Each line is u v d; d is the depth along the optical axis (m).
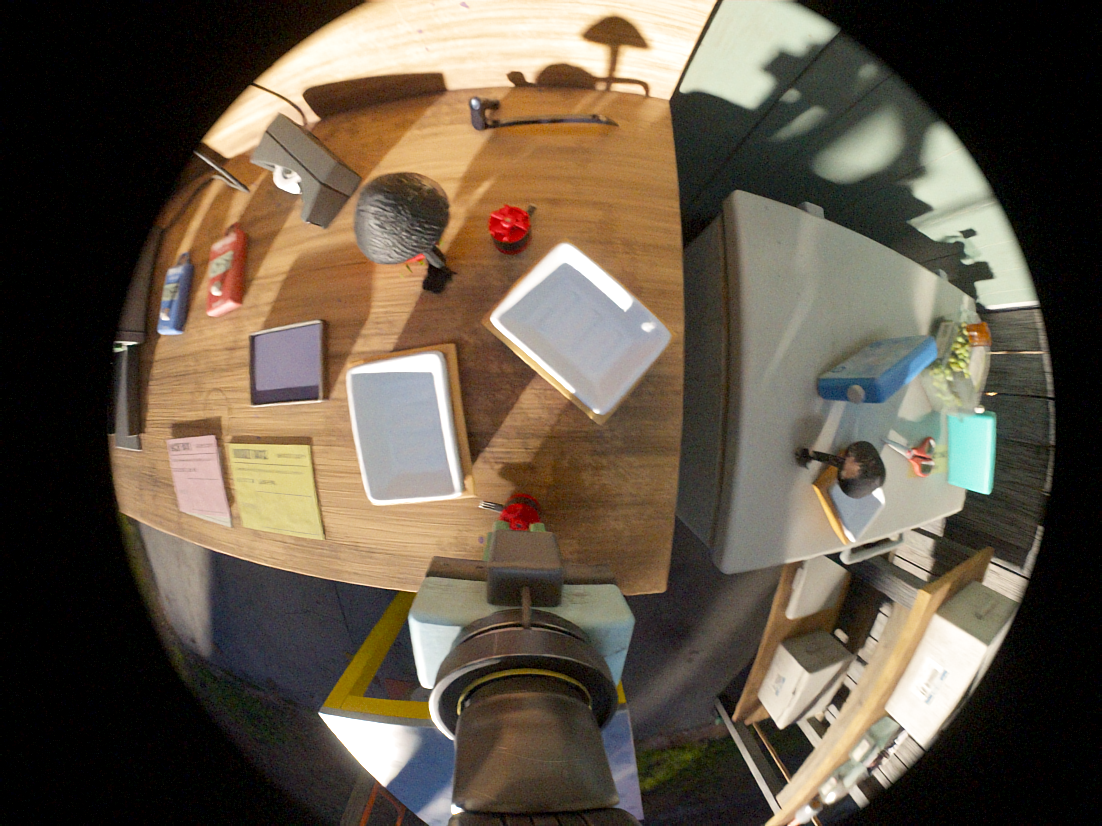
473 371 0.278
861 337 0.378
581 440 0.294
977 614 0.372
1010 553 0.466
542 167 0.261
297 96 0.170
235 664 1.160
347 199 0.240
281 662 1.190
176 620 1.072
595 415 0.255
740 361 0.374
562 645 0.095
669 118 0.264
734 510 0.388
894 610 0.589
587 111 0.256
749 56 0.189
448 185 0.255
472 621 0.112
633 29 0.167
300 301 0.251
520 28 0.166
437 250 0.209
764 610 1.397
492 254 0.268
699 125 0.322
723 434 0.432
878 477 0.243
